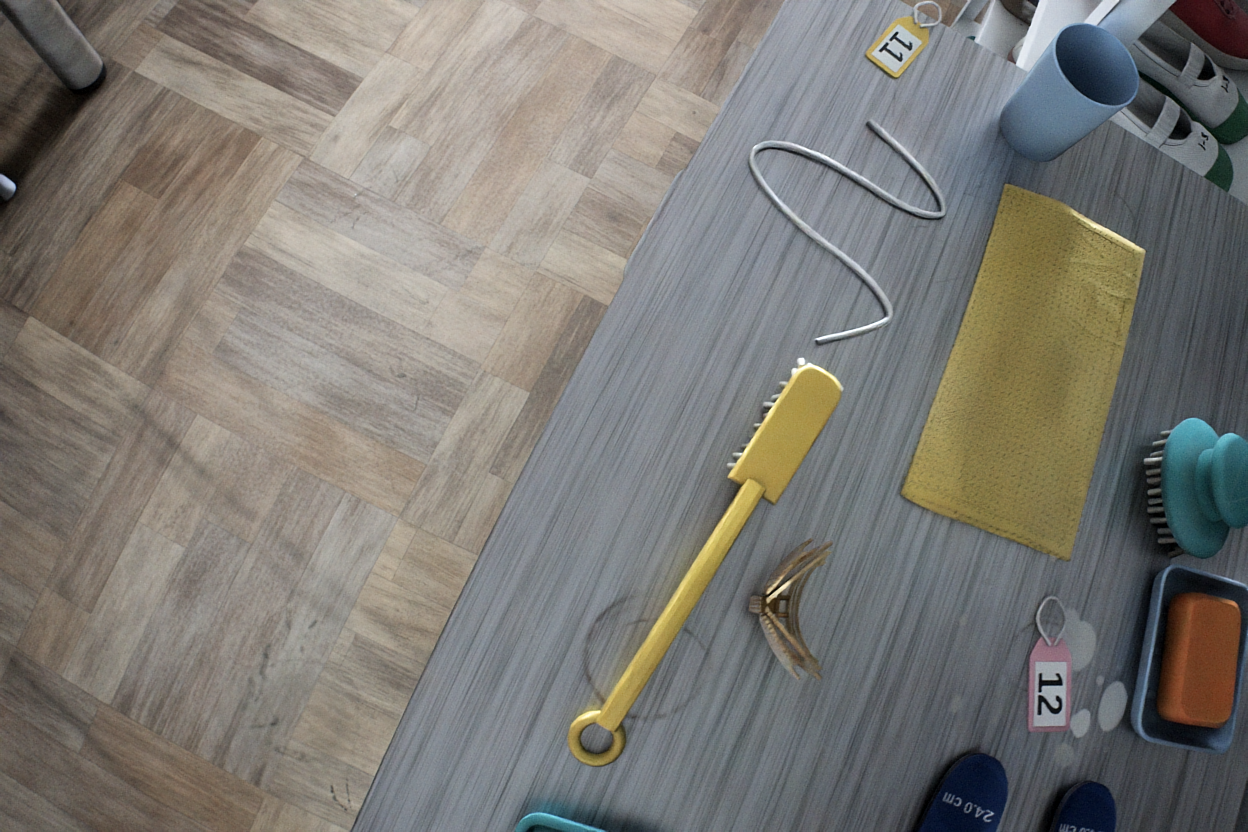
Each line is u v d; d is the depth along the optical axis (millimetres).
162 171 1178
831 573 495
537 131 1405
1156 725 526
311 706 1051
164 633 1008
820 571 494
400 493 1176
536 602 440
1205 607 531
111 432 1055
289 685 1049
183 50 1239
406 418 1209
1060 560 544
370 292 1242
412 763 395
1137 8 574
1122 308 612
